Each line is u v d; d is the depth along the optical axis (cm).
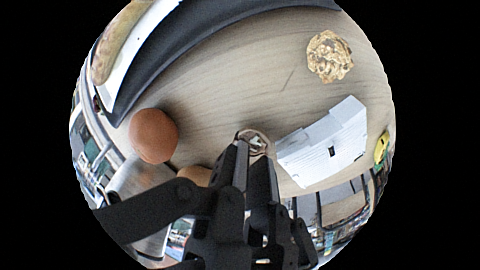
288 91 9.0
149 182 14.3
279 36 6.6
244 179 5.4
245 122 11.6
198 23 6.5
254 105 10.4
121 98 12.1
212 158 15.8
